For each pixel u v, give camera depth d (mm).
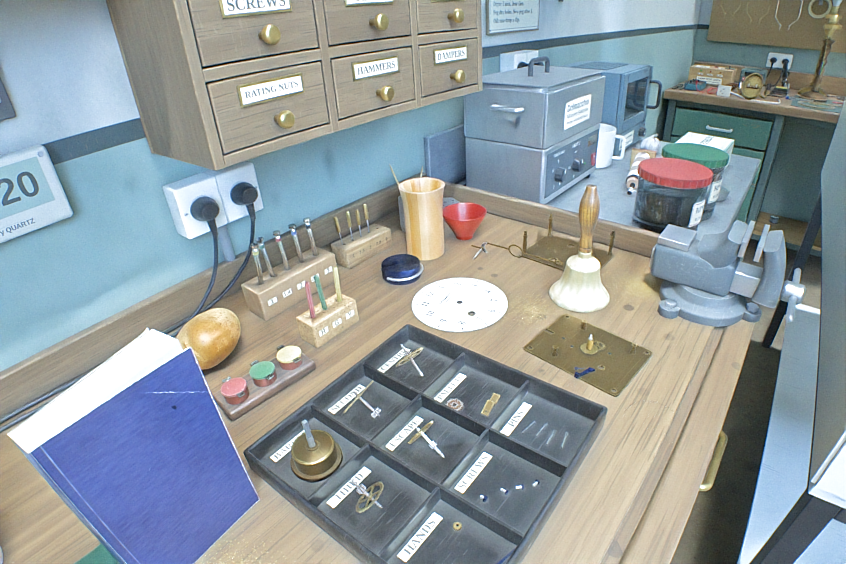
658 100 1196
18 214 439
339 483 399
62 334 529
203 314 543
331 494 393
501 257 741
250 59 451
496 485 393
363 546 330
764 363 1750
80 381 271
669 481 385
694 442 418
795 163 2392
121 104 504
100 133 496
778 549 599
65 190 486
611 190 965
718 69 2191
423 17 595
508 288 663
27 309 490
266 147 486
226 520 365
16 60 410
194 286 637
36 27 413
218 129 438
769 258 499
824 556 893
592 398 477
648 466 401
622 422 446
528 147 827
